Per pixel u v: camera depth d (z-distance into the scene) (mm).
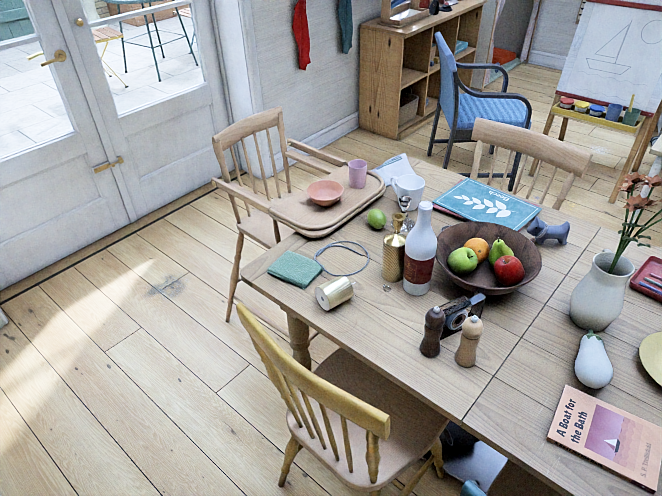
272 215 1603
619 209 2898
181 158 3003
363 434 1354
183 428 1867
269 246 1807
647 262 1400
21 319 2328
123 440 1835
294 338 1567
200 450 1796
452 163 3363
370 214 1550
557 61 4660
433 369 1151
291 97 3160
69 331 2262
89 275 2560
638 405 1064
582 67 2791
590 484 937
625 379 1116
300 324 1523
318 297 1309
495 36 4918
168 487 1695
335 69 3376
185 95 2826
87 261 2648
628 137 3591
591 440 991
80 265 2624
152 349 2168
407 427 1363
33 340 2225
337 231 1573
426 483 1684
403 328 1251
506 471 1256
